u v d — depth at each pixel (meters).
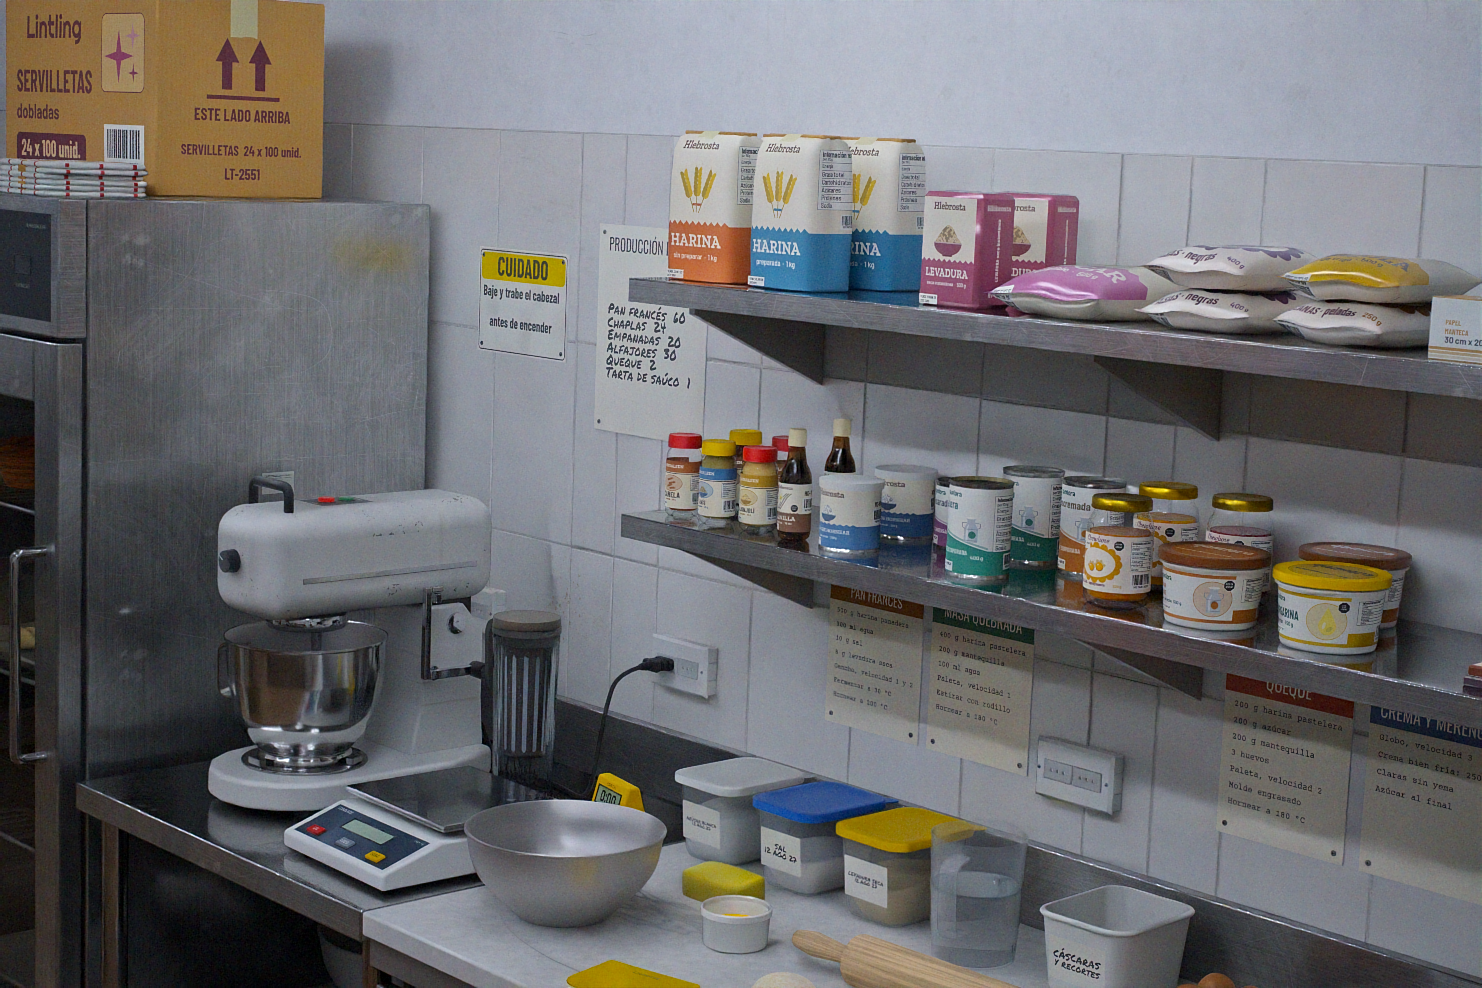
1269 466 2.705
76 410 3.423
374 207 3.713
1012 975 2.793
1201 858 2.810
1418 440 2.564
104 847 3.444
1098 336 2.513
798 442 2.922
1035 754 2.986
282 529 3.267
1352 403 2.621
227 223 3.544
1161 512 2.737
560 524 3.648
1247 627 2.492
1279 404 2.689
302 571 3.289
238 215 3.555
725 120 3.327
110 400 3.453
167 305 3.495
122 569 3.501
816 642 3.257
